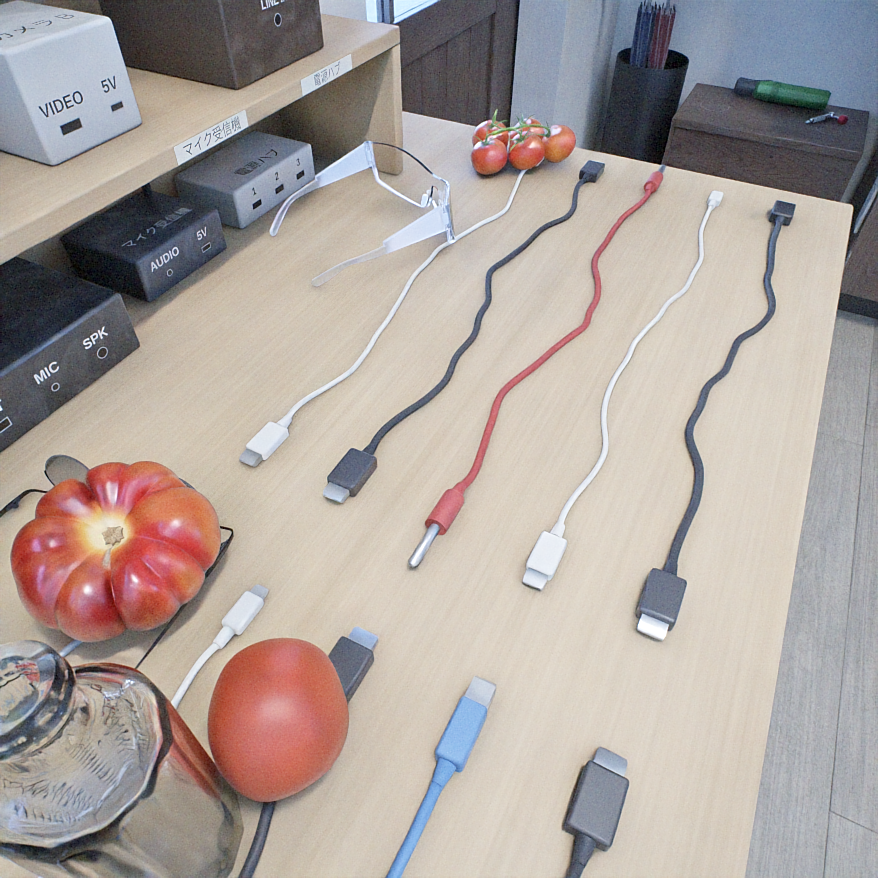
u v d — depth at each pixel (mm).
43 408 454
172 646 346
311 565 380
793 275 593
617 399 479
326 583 372
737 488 423
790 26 1795
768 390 487
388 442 448
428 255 611
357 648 334
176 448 442
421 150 768
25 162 421
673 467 434
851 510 1370
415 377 494
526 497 416
